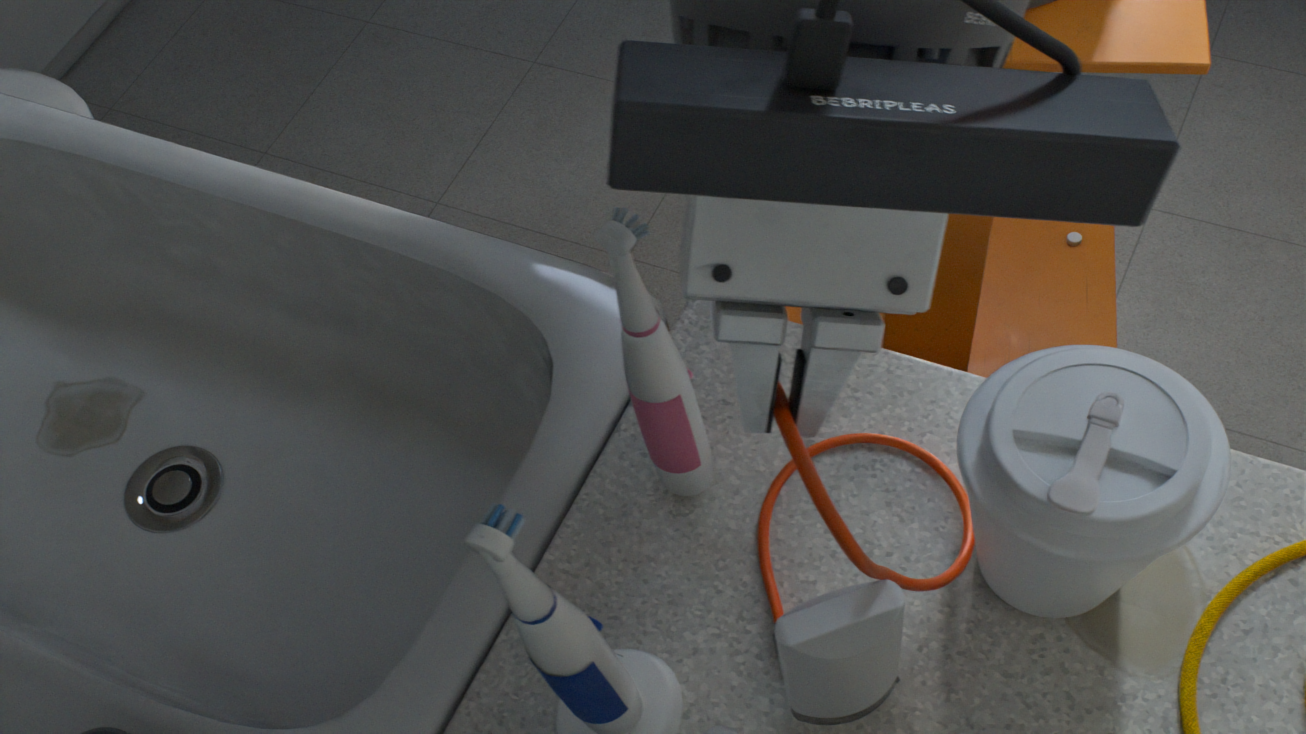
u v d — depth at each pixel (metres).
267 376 0.874
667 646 0.597
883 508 0.617
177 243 0.873
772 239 0.383
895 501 0.618
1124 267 1.626
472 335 0.787
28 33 1.972
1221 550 0.584
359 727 0.598
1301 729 0.539
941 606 0.589
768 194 0.293
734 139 0.282
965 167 0.286
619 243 0.443
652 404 0.540
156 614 0.792
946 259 1.337
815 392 0.415
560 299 0.708
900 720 0.565
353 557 0.795
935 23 0.328
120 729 0.590
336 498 0.820
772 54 0.296
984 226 1.274
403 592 0.774
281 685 0.754
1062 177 0.287
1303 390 1.505
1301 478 0.596
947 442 0.631
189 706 0.683
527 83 1.941
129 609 0.796
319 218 0.765
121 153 0.816
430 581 0.773
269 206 0.776
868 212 0.380
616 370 0.679
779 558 0.612
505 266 0.726
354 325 0.850
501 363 0.791
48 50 2.018
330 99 1.982
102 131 0.828
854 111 0.280
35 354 0.912
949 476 0.613
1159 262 1.623
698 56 0.293
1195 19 0.897
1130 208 0.293
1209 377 1.531
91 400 0.885
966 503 0.601
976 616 0.584
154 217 0.857
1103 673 0.563
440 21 2.037
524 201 1.823
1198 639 0.557
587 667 0.465
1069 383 0.479
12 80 1.435
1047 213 0.295
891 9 0.323
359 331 0.852
